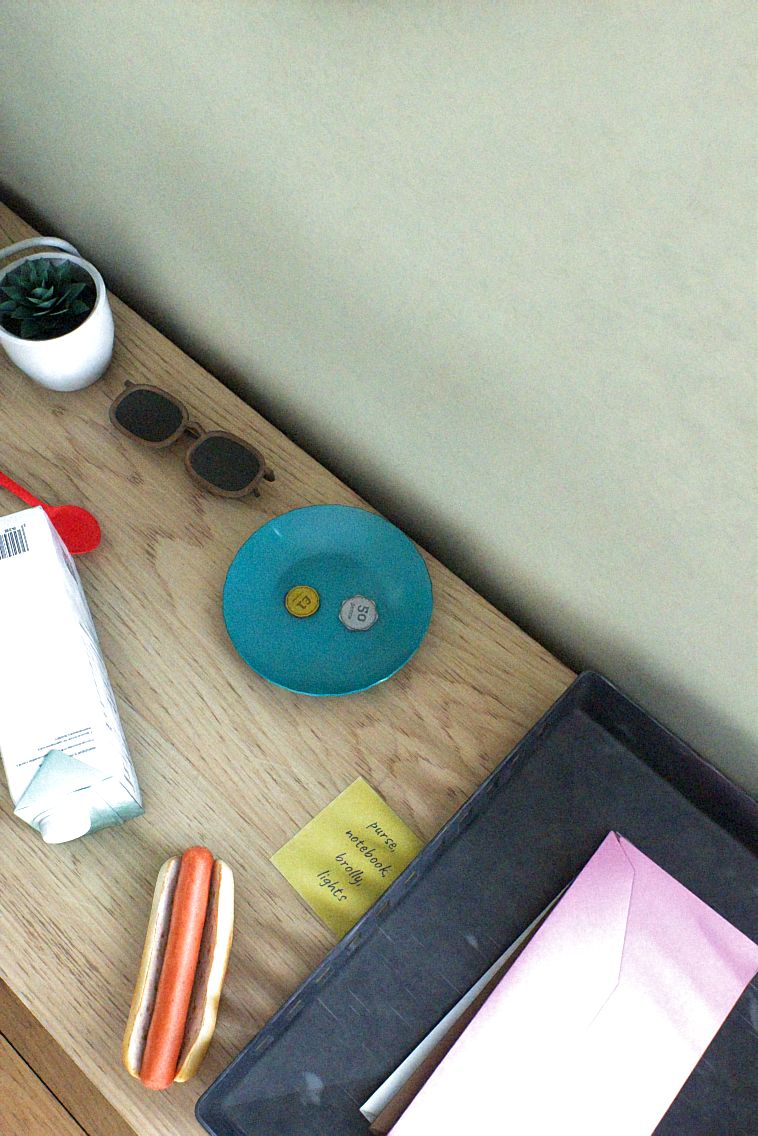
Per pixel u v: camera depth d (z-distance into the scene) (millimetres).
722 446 469
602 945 612
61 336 731
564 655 751
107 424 785
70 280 756
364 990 615
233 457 751
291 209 593
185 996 587
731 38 330
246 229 648
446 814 664
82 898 640
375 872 648
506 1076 582
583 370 503
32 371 760
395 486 757
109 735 605
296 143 543
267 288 683
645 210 405
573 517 606
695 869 647
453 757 680
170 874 617
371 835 657
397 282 567
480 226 483
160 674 702
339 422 749
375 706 694
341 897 641
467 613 723
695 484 502
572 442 553
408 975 619
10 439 779
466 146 452
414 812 665
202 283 752
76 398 795
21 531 645
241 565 716
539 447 580
